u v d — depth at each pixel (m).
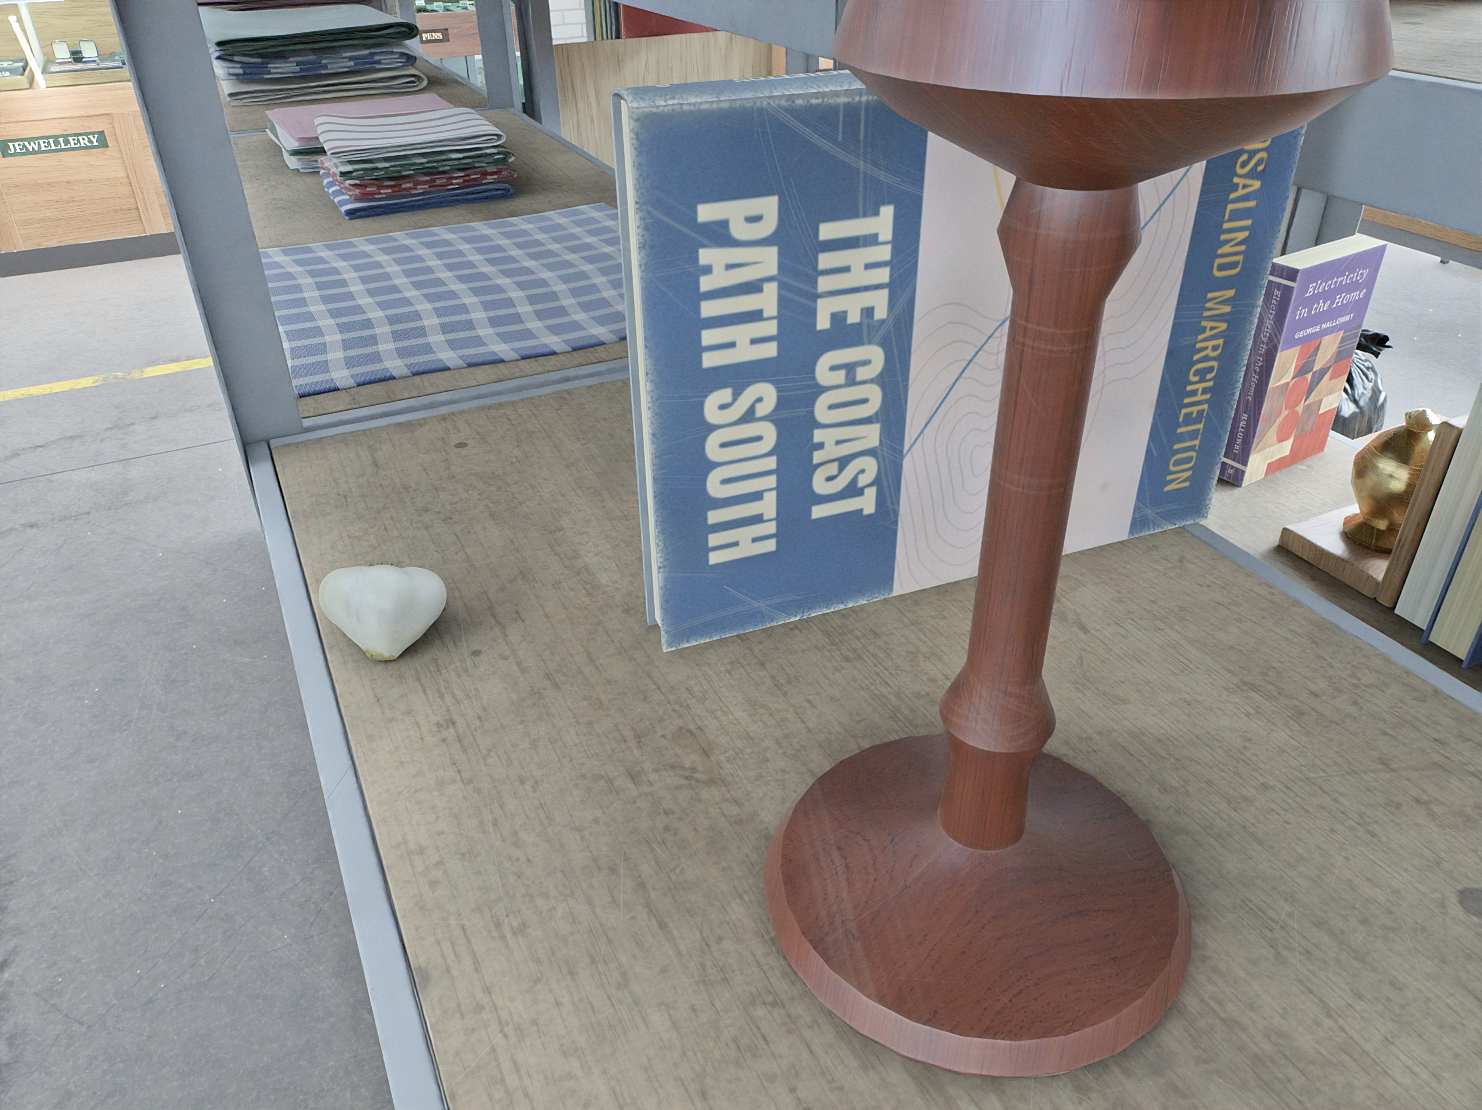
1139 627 0.464
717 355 0.393
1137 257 0.440
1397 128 0.432
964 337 0.429
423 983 0.321
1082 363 0.240
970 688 0.294
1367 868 0.353
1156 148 0.185
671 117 0.345
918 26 0.185
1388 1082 0.291
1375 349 2.652
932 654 0.450
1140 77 0.170
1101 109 0.175
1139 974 0.303
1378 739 0.404
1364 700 0.422
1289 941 0.329
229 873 1.645
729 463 0.418
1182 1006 0.311
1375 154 0.443
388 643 0.441
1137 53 0.169
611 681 0.437
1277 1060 0.297
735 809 0.378
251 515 2.549
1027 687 0.288
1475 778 0.386
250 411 0.615
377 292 0.833
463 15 4.298
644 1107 0.288
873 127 0.371
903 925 0.312
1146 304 0.454
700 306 0.381
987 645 0.283
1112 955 0.306
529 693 0.431
